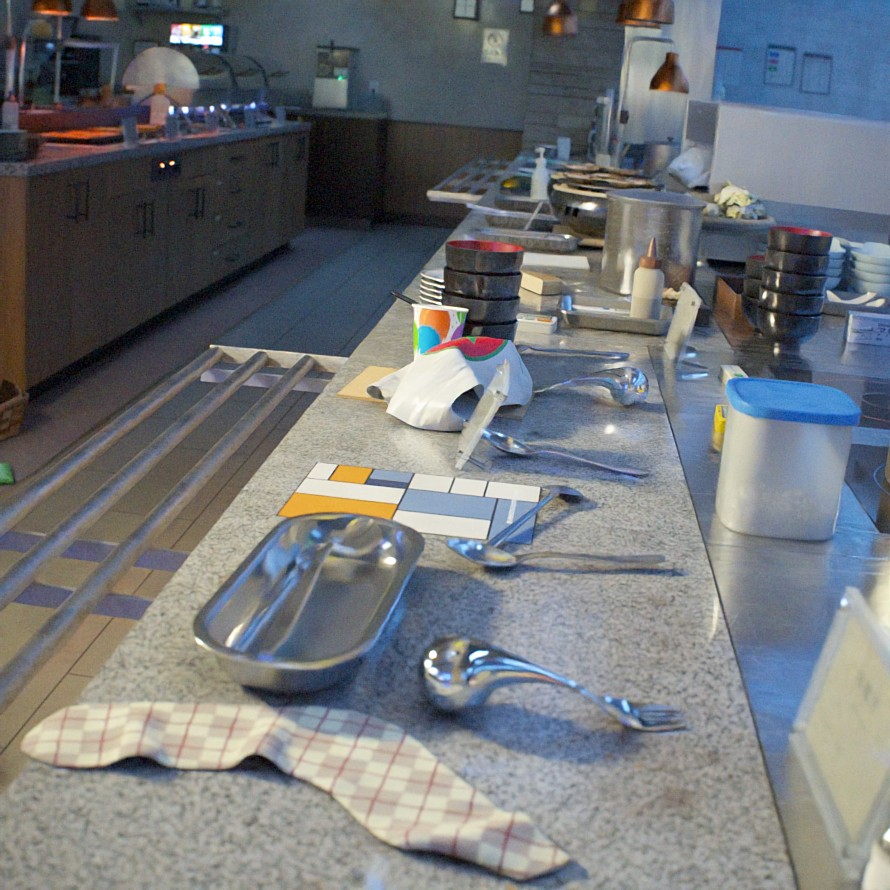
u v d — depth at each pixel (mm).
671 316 2141
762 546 1147
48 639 961
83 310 4309
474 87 9540
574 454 1387
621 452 1411
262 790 682
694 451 1441
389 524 1024
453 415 1413
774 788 730
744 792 724
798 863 653
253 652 847
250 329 5522
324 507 1147
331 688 810
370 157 9107
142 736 703
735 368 1826
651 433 1501
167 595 925
